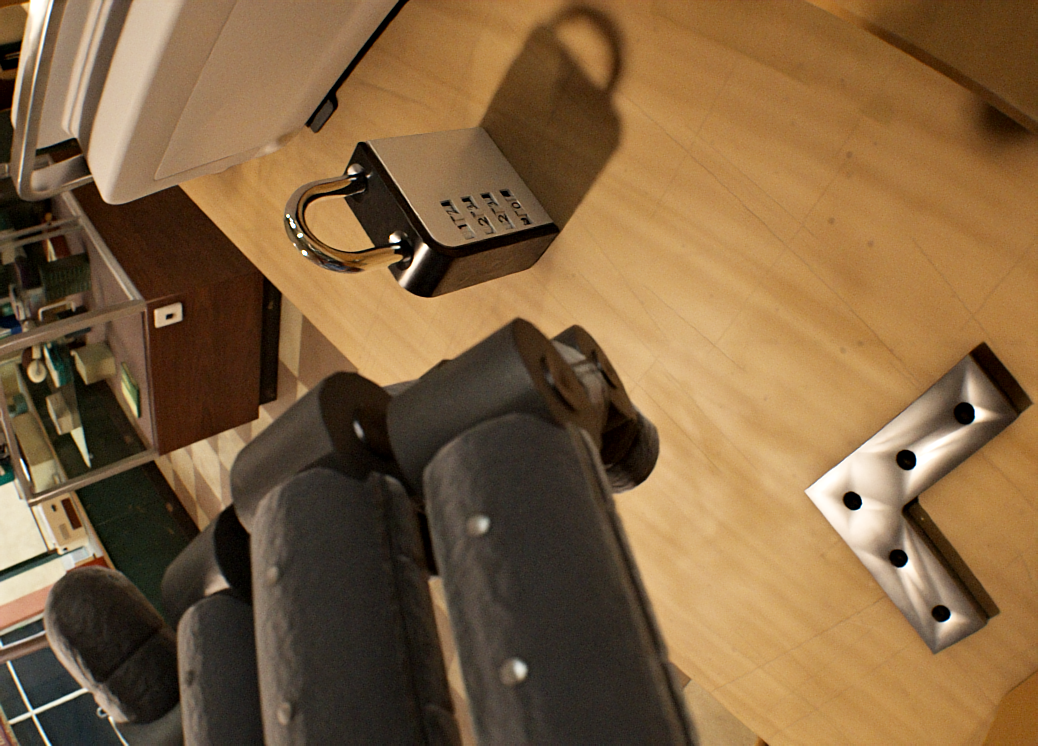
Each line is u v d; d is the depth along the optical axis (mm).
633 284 219
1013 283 144
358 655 65
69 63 214
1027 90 85
